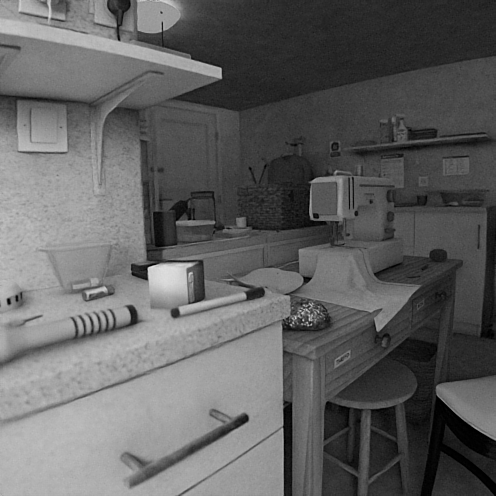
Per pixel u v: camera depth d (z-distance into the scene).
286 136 3.977
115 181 0.702
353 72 3.054
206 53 2.574
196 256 1.176
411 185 3.112
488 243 2.376
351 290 0.906
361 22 2.107
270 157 4.164
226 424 0.407
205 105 4.054
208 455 0.442
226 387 0.458
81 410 0.324
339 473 1.257
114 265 0.711
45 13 0.567
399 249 1.212
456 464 1.221
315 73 3.085
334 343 0.628
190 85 0.588
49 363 0.307
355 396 0.975
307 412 0.631
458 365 2.026
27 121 0.569
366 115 3.318
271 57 2.699
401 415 1.081
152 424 0.381
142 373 0.370
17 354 0.310
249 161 4.390
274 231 1.556
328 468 1.290
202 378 0.429
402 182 3.164
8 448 0.275
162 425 0.391
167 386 0.394
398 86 3.073
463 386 0.930
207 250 1.205
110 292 0.548
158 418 0.387
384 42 2.400
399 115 2.967
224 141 4.288
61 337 0.342
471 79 2.649
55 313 0.460
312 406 0.626
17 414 0.269
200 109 3.996
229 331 0.436
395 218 2.729
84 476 0.325
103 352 0.333
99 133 0.652
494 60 2.503
